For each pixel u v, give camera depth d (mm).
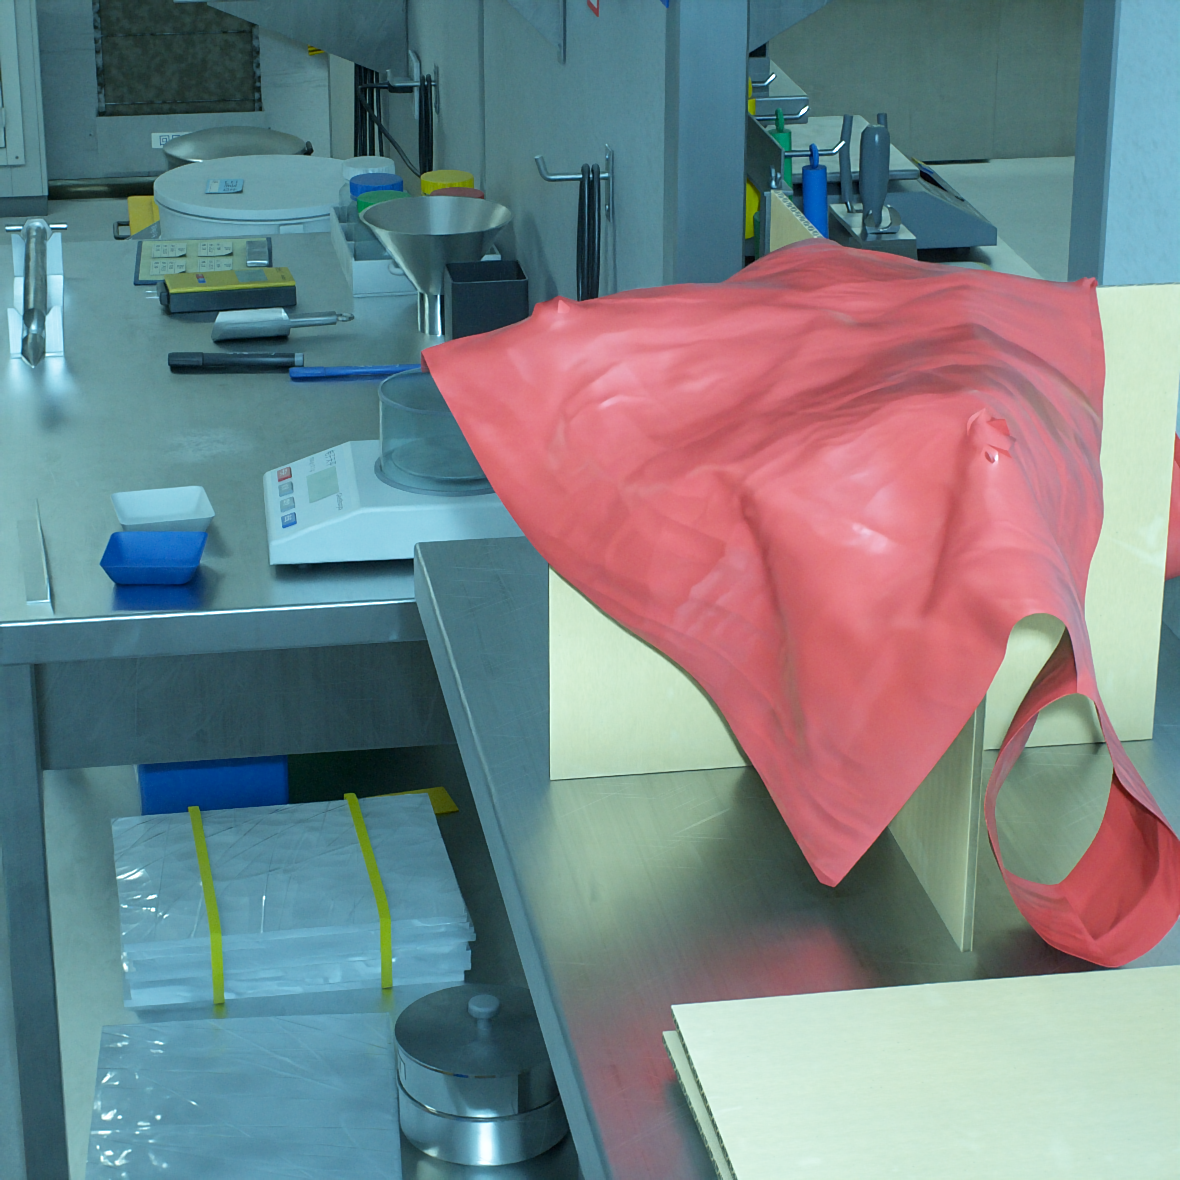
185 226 3788
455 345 1137
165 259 3547
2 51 6886
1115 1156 907
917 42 7384
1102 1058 960
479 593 1379
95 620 2539
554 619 1171
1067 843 1145
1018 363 1068
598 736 1192
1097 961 1053
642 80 2583
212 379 3138
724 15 2415
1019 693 1216
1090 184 1422
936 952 1066
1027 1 7434
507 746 1226
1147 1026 979
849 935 1078
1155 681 1223
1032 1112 930
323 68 7214
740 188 2470
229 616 2557
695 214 2472
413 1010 3013
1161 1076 950
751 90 2819
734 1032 975
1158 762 1212
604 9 2754
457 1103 2920
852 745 1040
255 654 2643
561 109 3046
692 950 1067
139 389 3107
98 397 3082
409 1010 3013
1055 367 1107
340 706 2674
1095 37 1402
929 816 1098
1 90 6992
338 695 2670
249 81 7098
